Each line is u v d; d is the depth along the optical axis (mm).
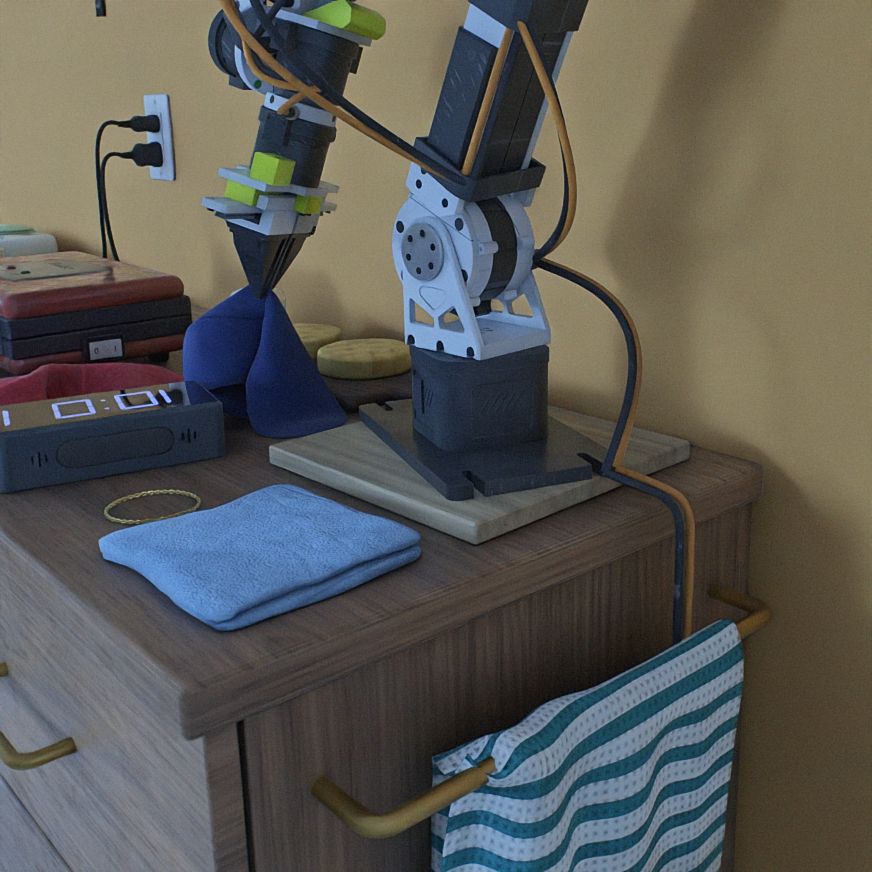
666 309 847
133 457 771
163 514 694
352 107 639
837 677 786
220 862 526
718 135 782
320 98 628
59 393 938
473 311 720
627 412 693
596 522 675
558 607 666
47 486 747
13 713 766
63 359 1020
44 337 1004
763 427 797
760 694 843
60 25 1656
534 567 629
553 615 664
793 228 749
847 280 724
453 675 613
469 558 622
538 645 659
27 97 1815
